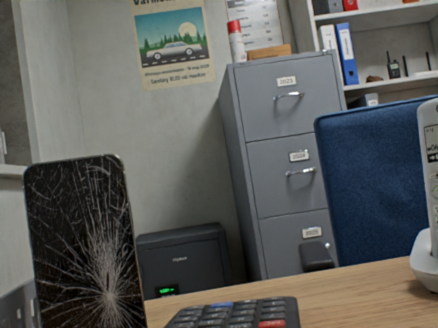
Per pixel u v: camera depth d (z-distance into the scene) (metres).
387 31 2.482
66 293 0.301
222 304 0.349
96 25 2.442
